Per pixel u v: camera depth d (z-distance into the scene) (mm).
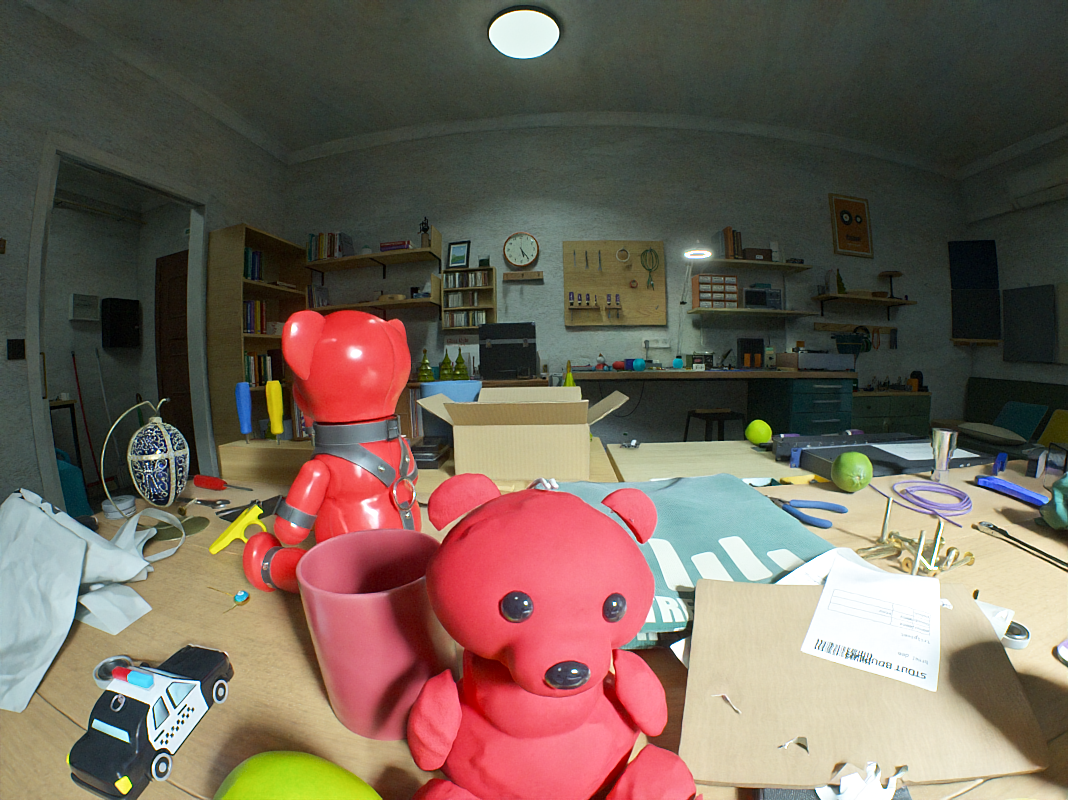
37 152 871
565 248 2748
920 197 2500
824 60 1657
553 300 2823
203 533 412
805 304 2701
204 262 2089
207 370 2183
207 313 2129
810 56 1657
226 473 706
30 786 68
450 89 2251
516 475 739
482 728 135
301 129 2449
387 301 2623
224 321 2126
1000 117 1506
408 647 175
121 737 104
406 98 2297
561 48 1887
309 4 1319
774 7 1358
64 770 87
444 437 978
